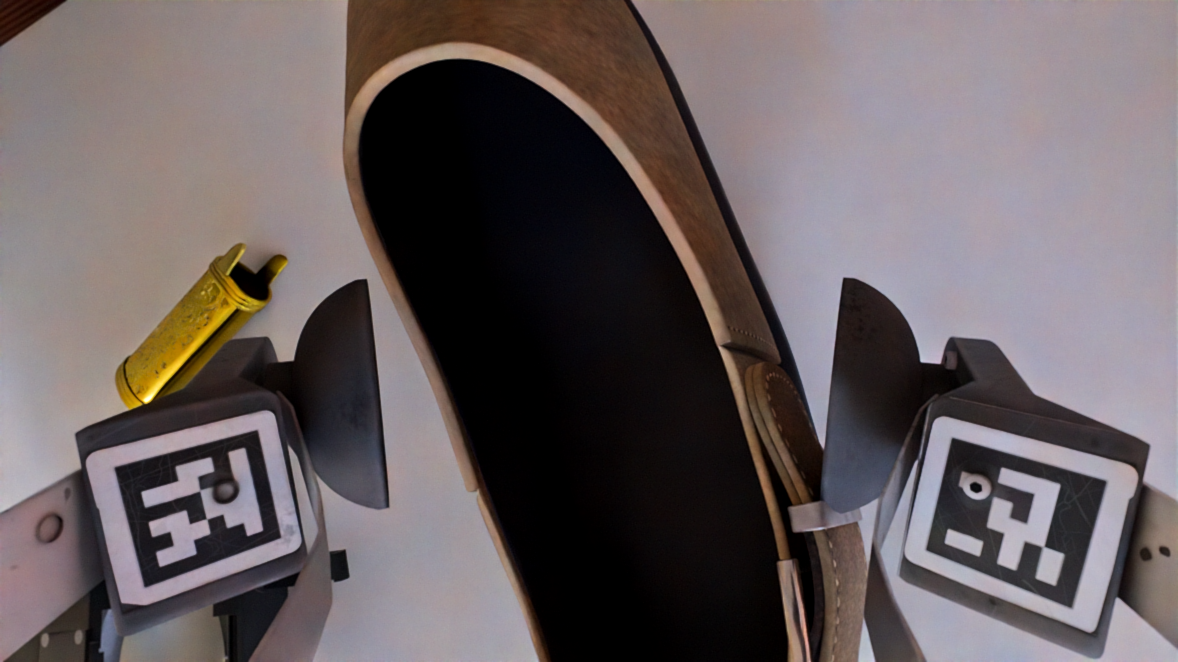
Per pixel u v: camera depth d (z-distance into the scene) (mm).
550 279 168
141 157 289
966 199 138
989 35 142
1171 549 57
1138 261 123
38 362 300
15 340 313
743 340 109
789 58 161
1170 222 122
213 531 70
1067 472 63
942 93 144
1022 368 129
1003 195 135
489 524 121
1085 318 125
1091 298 125
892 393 86
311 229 230
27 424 295
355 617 193
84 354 283
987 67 141
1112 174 127
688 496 143
